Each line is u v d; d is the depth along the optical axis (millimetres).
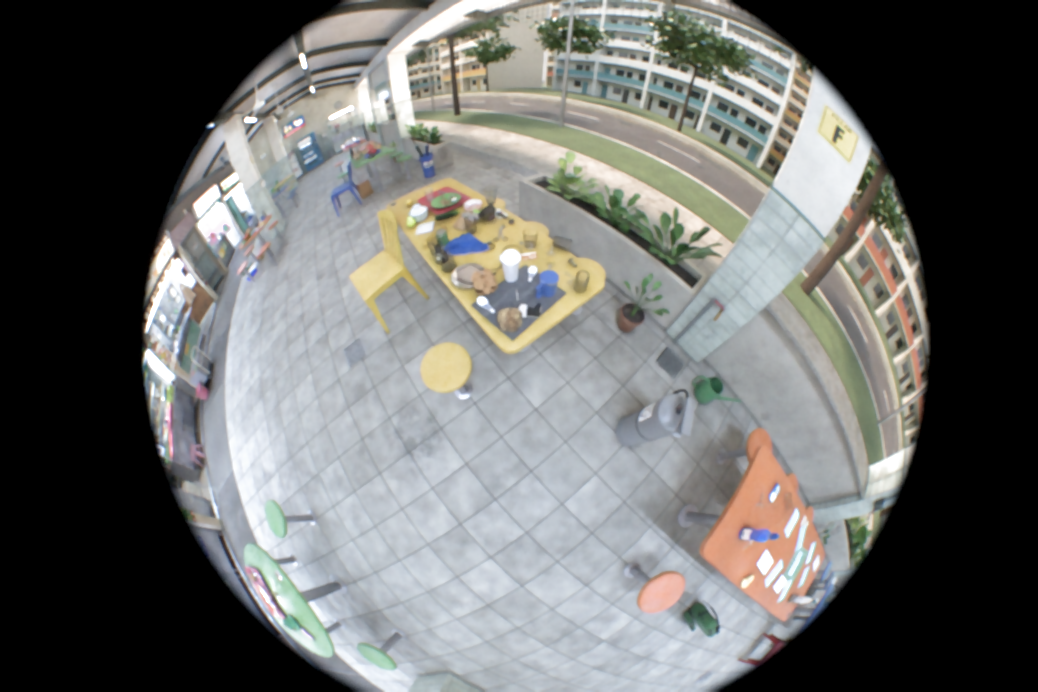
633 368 1792
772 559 439
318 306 1962
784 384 1185
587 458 1468
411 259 2276
